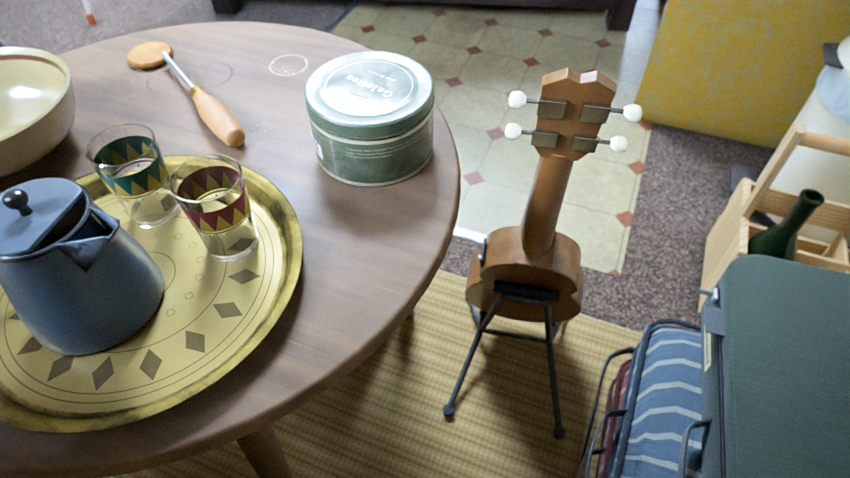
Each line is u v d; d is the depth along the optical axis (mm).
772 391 583
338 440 835
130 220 524
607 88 460
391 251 500
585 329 955
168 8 1726
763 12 1074
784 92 1166
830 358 607
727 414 585
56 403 406
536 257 700
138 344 437
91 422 380
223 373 403
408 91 527
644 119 1334
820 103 941
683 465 590
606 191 1179
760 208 989
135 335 442
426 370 909
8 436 394
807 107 983
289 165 577
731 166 1168
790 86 1153
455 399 859
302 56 712
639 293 1009
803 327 633
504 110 1366
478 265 813
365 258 495
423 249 501
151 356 430
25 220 374
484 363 916
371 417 858
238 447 830
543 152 557
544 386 888
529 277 738
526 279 746
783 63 1126
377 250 501
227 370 404
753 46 1125
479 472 803
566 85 465
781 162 806
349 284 477
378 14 1684
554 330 906
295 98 653
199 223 445
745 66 1158
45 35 1628
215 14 1698
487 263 742
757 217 1119
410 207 535
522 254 710
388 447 828
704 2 1101
